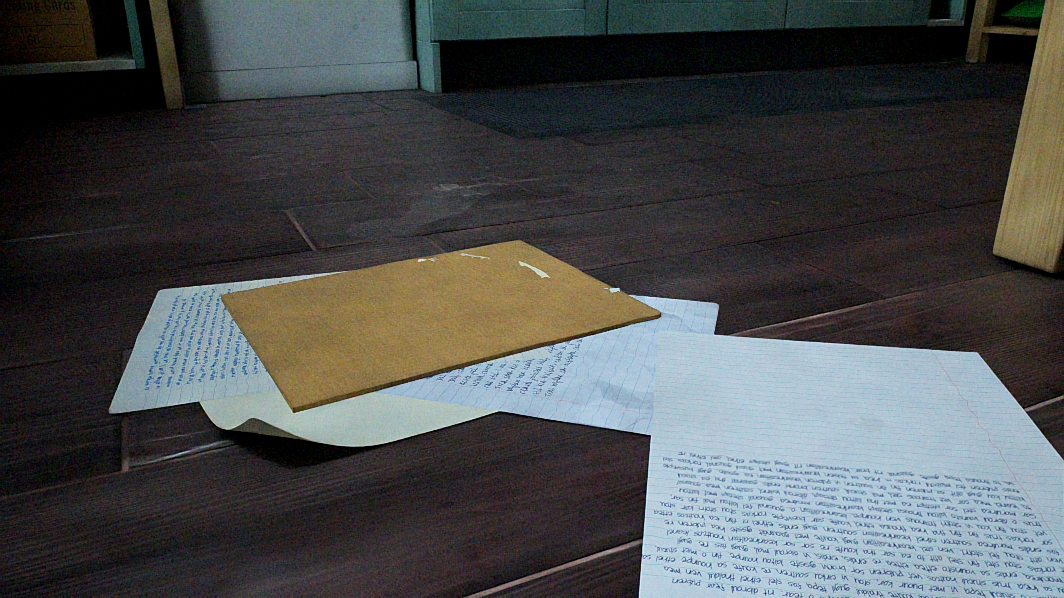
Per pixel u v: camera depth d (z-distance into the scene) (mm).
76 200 943
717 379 507
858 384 500
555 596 330
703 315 605
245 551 357
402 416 466
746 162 1116
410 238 793
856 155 1159
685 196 941
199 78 1688
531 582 338
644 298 637
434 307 611
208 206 912
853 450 429
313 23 1748
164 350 551
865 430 448
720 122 1434
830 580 336
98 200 942
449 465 420
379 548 359
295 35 1741
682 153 1176
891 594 328
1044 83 652
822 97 1709
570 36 1939
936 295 642
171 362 533
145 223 850
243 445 444
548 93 1783
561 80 2009
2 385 505
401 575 342
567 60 1998
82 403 483
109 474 417
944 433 445
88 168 1109
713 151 1189
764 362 530
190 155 1187
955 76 2094
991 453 425
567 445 438
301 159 1152
